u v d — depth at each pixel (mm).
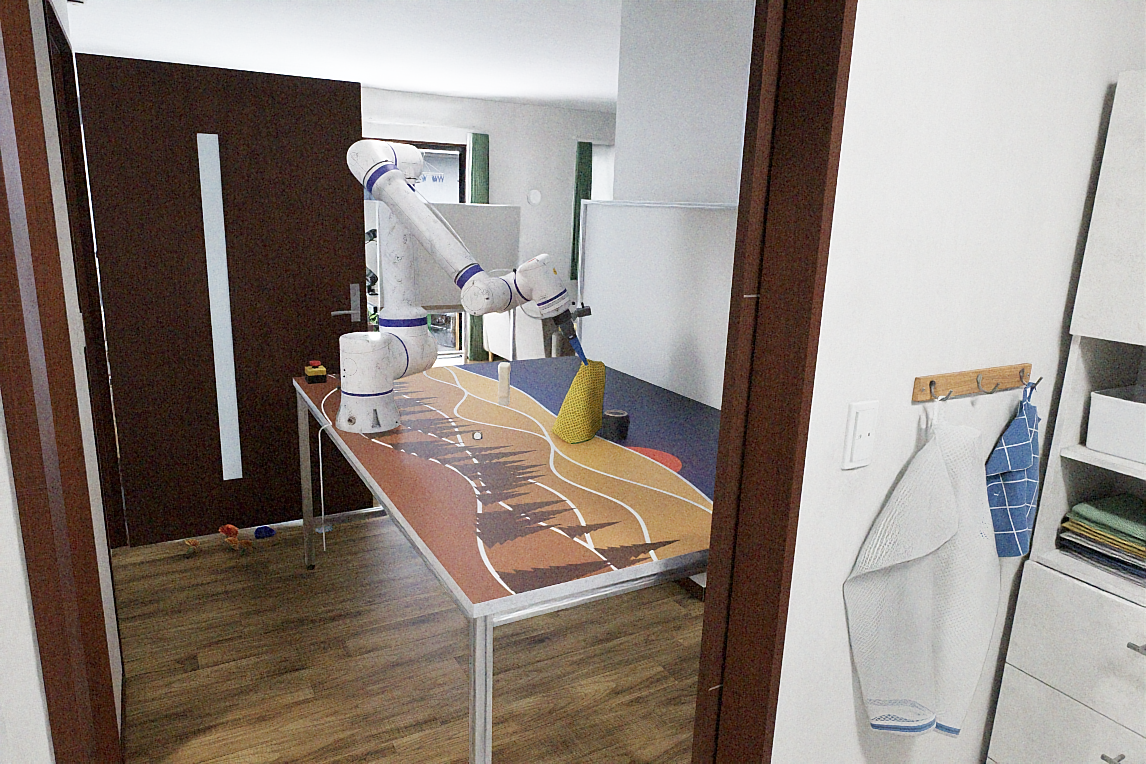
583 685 2446
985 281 1395
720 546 1379
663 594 3034
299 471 3540
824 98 1124
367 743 2154
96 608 1835
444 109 6690
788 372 1236
